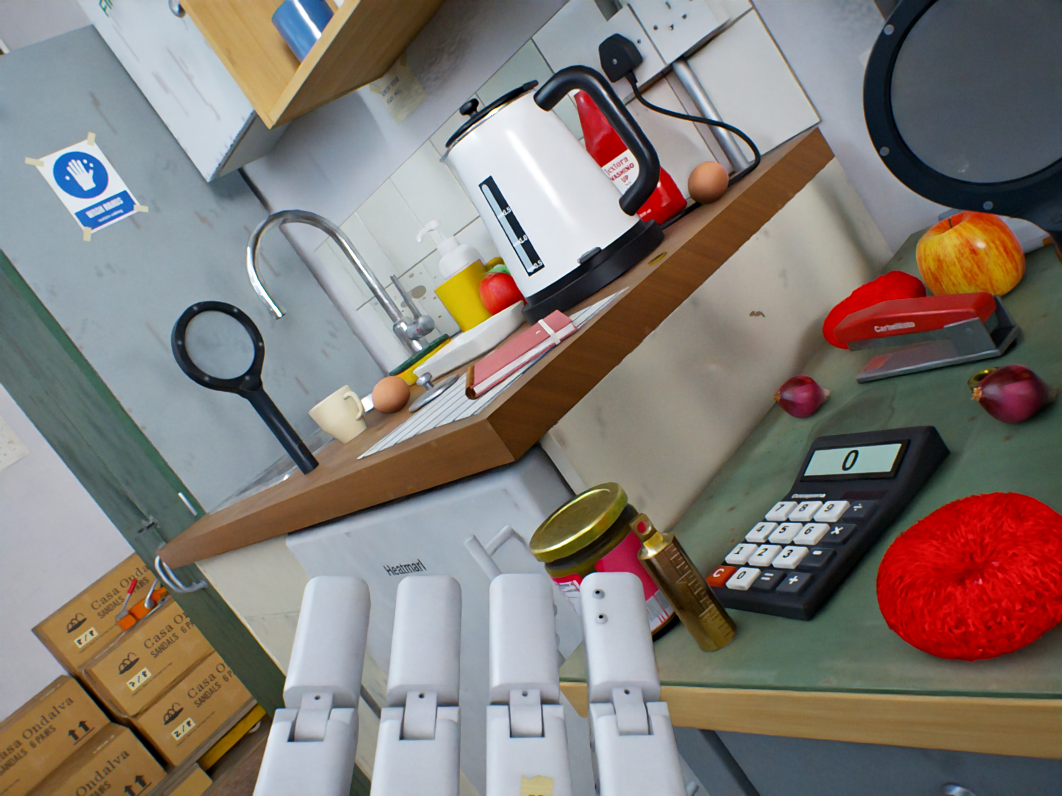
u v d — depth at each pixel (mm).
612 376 744
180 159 1776
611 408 735
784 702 451
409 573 949
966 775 447
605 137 1110
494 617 184
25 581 3657
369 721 1450
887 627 434
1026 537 370
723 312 844
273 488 1232
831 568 489
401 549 927
